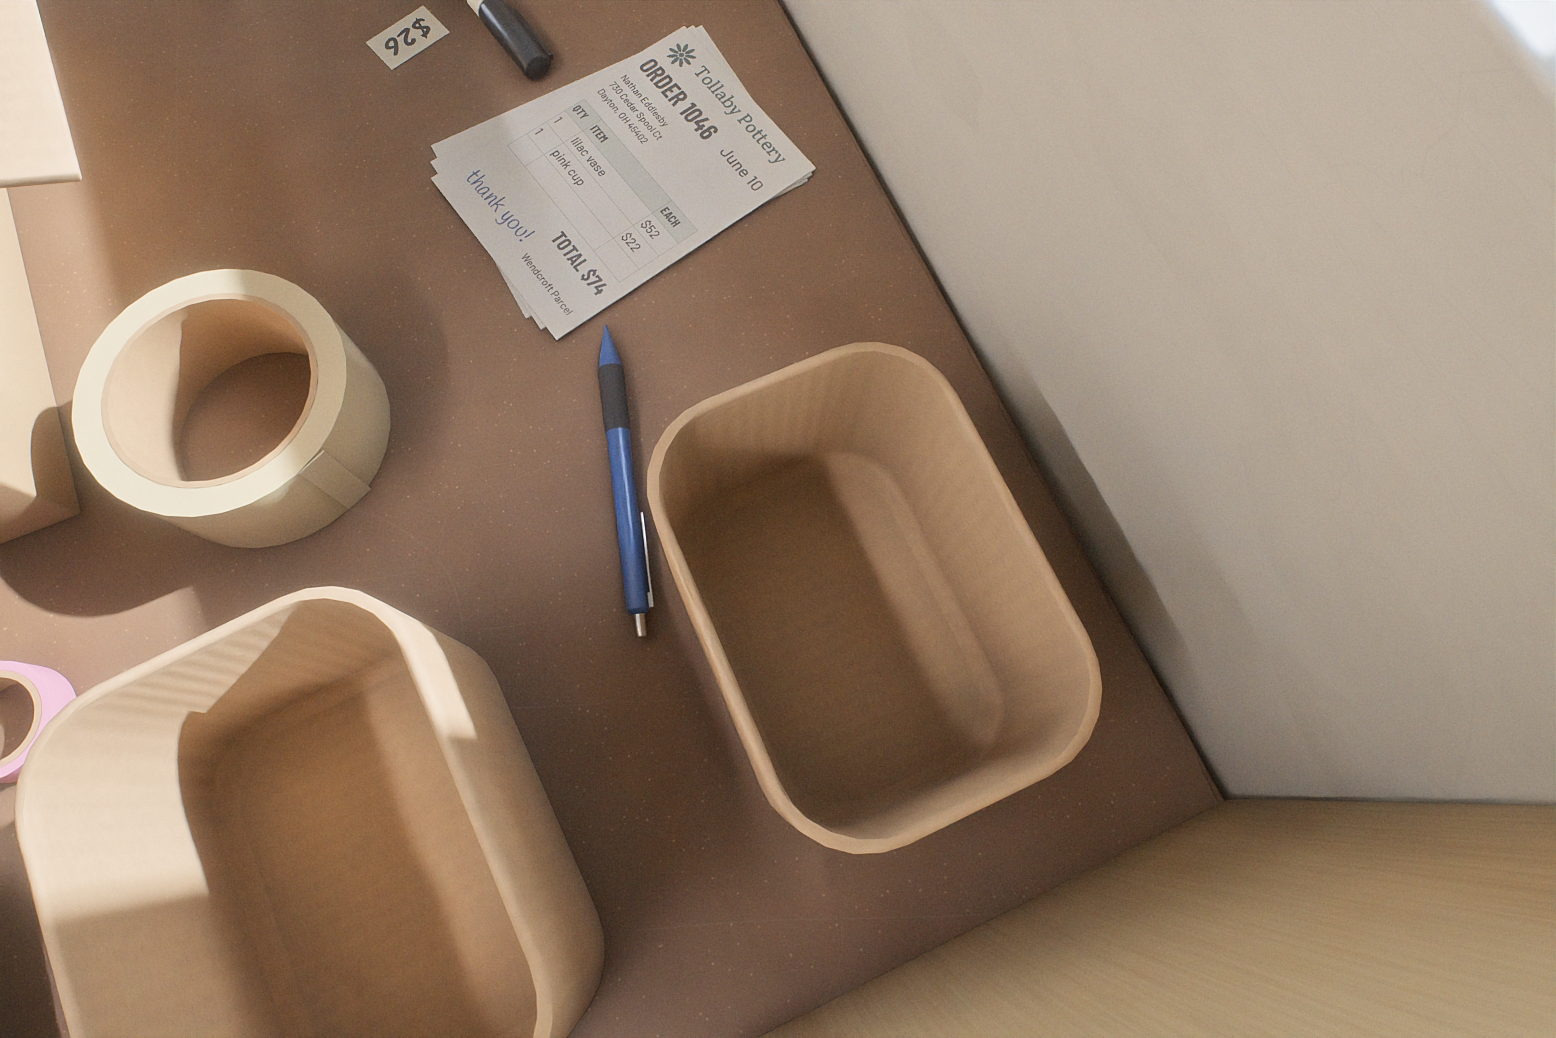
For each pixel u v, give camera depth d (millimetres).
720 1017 339
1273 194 232
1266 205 236
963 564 351
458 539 392
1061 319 352
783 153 449
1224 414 283
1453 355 202
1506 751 231
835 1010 324
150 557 388
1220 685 346
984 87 339
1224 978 208
